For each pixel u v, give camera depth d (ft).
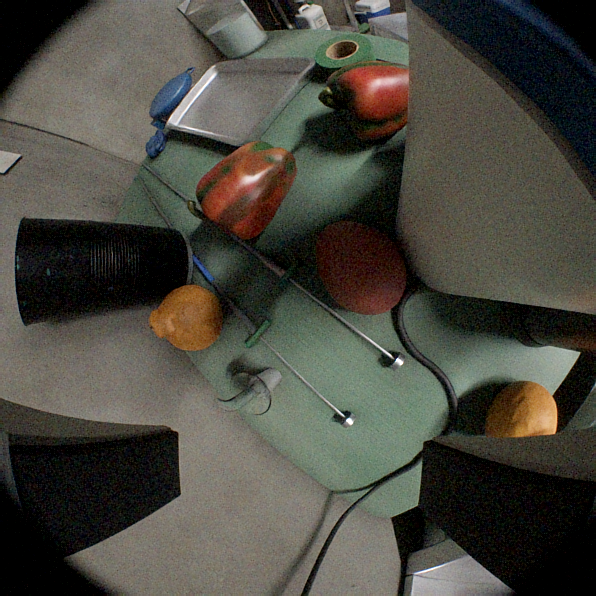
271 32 0.706
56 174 0.846
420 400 0.544
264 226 0.577
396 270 0.413
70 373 0.369
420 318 0.547
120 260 0.497
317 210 0.636
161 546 0.176
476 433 0.472
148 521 0.220
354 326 0.609
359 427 0.606
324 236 0.484
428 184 0.164
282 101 0.616
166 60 1.741
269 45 0.698
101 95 1.376
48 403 0.241
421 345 0.546
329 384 0.636
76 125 1.376
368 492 0.559
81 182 1.120
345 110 0.500
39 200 0.577
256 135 0.661
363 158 0.583
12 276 0.291
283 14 2.005
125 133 2.303
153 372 0.651
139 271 0.566
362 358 0.603
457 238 0.169
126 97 1.785
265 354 0.707
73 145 1.447
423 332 0.545
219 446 0.588
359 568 0.311
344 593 0.199
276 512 0.460
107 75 1.172
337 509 0.565
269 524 0.405
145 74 1.697
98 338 0.552
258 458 0.637
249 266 0.719
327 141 0.618
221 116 0.763
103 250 0.442
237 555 0.259
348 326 0.615
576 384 0.420
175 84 1.285
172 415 0.569
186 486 0.387
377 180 0.573
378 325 0.587
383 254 0.408
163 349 0.776
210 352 0.794
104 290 0.463
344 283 0.429
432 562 0.268
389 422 0.574
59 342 0.393
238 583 0.170
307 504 0.541
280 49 0.674
